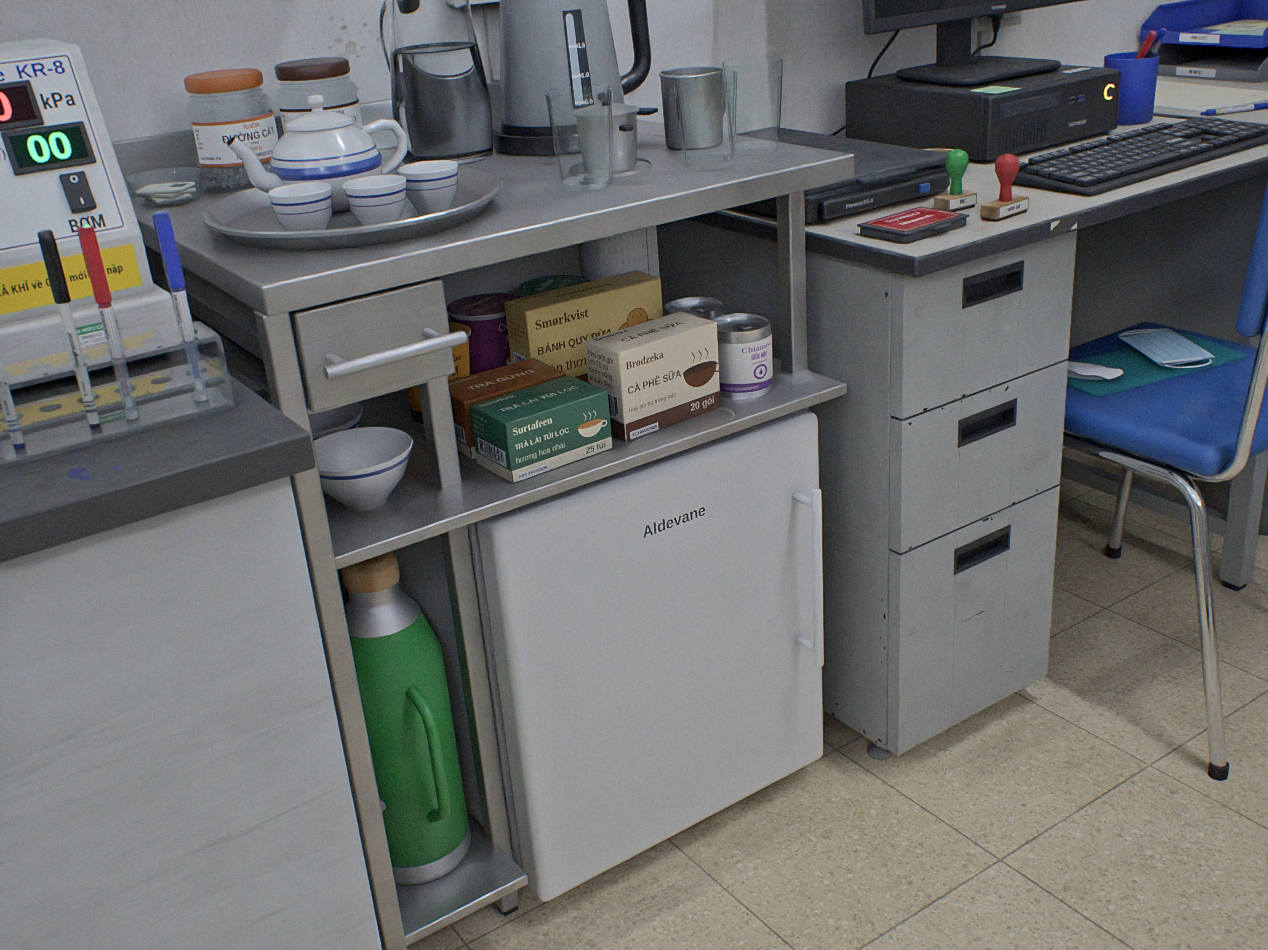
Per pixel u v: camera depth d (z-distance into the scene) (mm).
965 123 1877
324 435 1390
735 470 1537
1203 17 2583
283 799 1073
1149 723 1884
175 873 1036
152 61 1525
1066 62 2421
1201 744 1832
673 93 1521
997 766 1819
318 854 1109
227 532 975
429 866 1504
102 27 1484
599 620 1486
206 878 1054
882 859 1665
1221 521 2183
